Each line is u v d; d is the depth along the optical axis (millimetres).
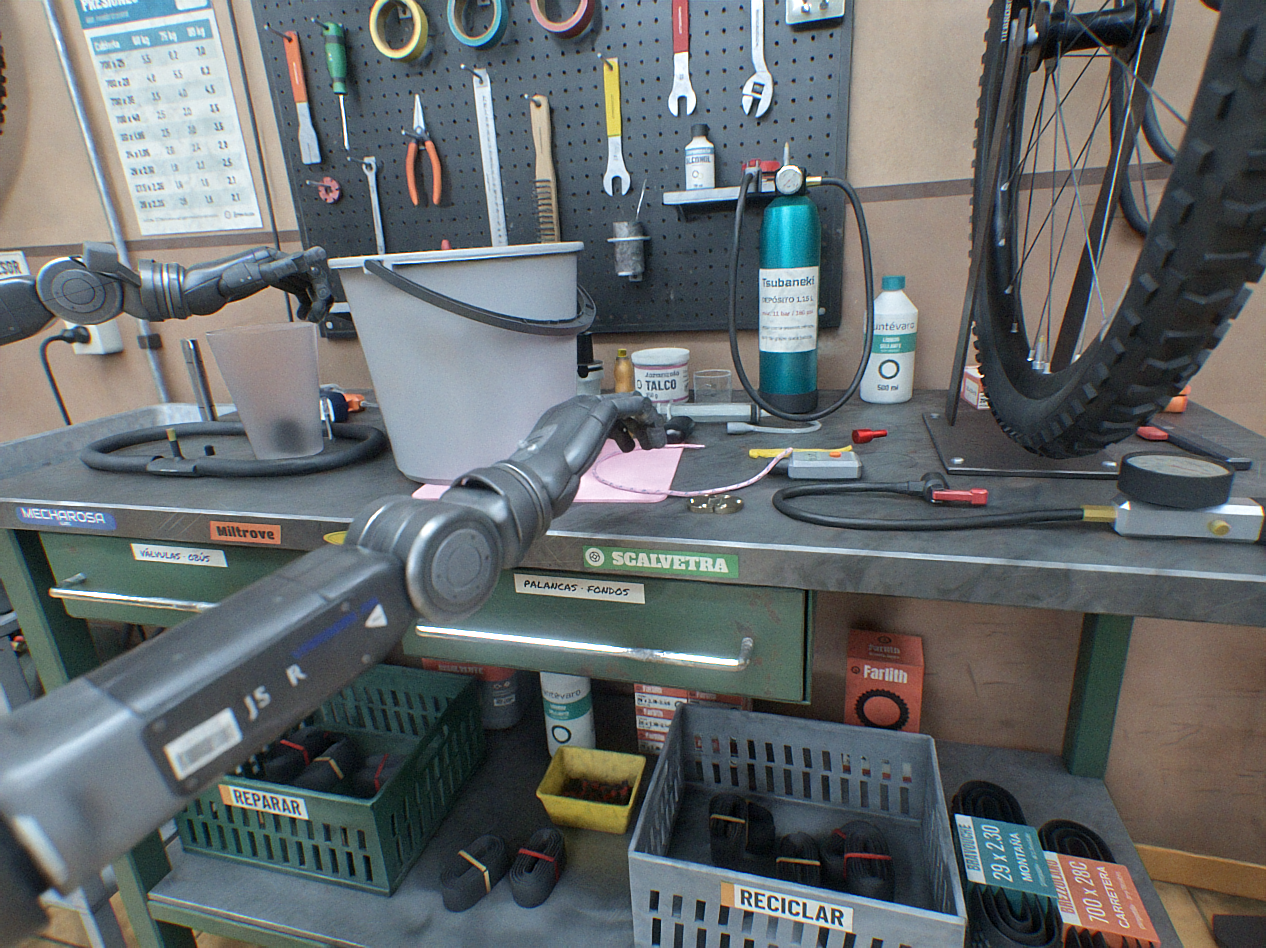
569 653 685
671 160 1087
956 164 1002
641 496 700
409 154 1182
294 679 325
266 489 804
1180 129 923
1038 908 859
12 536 867
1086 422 515
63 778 258
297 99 1210
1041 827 1023
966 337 782
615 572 631
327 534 709
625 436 598
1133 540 552
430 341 695
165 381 1537
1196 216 367
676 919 876
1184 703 1160
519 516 432
